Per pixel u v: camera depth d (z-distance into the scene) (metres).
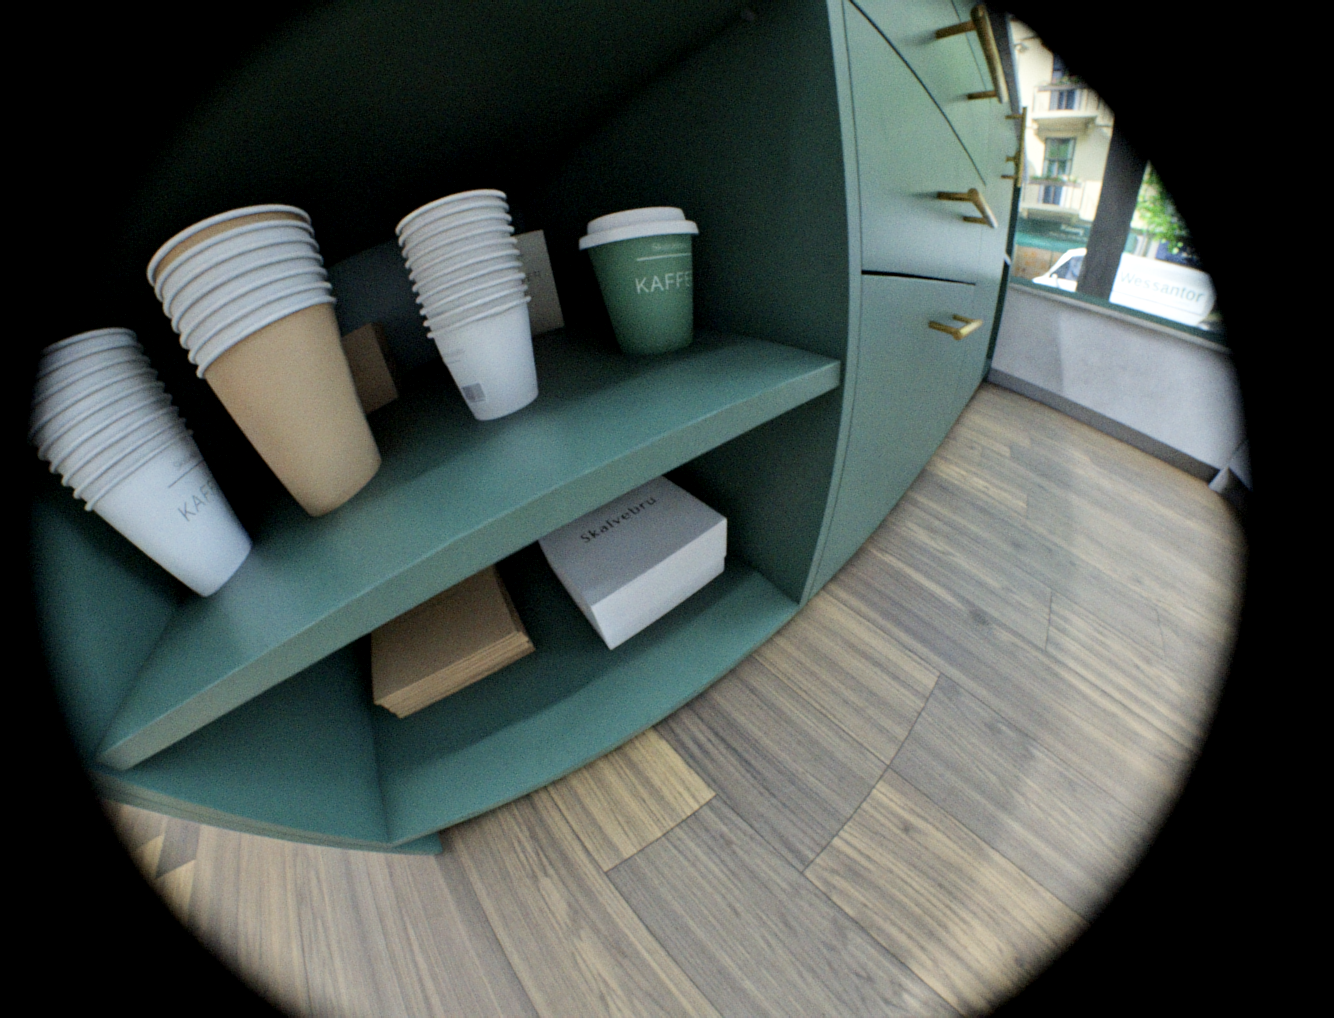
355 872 0.205
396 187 0.210
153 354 0.111
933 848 0.172
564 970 0.149
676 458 0.151
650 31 0.087
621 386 0.192
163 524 0.081
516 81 0.117
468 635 0.335
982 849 0.145
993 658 0.303
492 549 0.122
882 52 0.069
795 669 0.402
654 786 0.319
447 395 0.270
